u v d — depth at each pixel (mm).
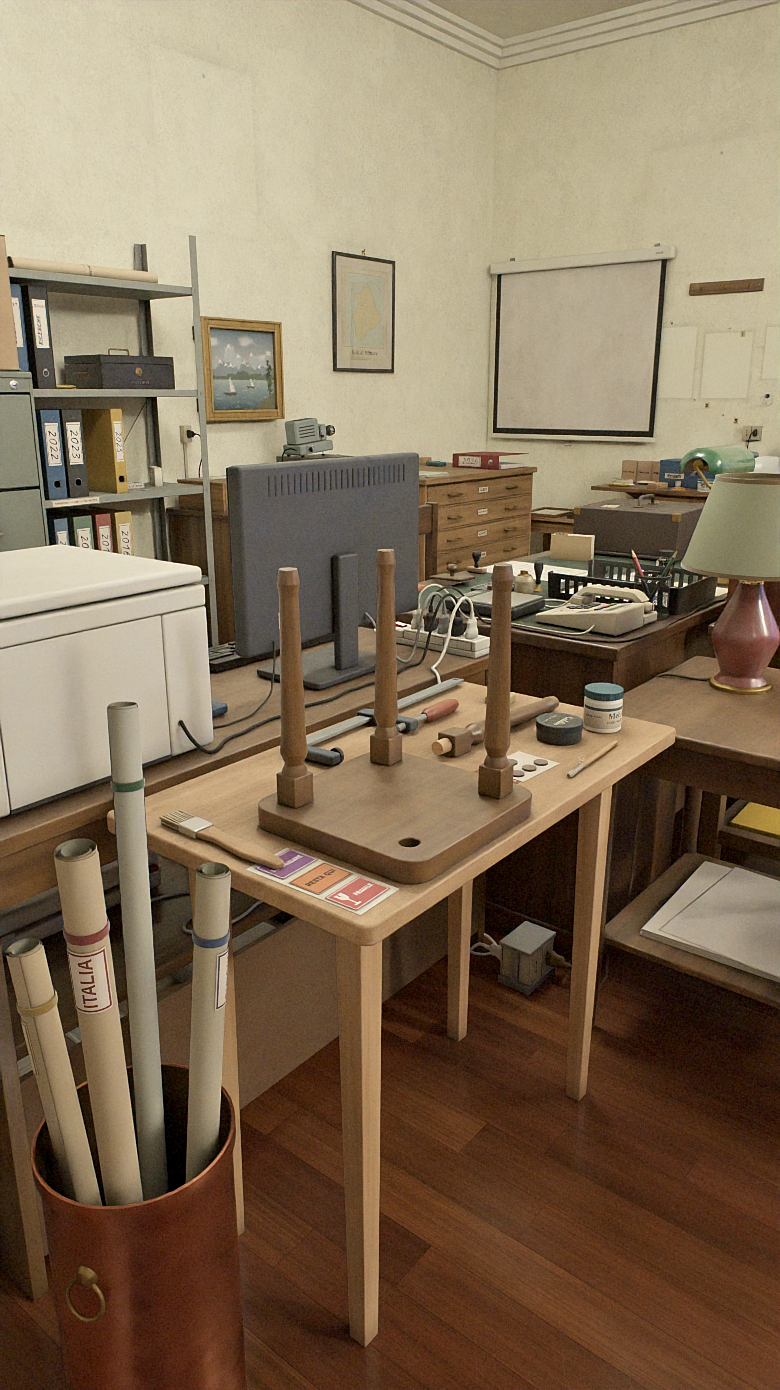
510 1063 1859
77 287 3544
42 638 1225
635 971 2155
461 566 4996
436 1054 1884
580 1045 1723
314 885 1067
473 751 1474
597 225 5473
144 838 1048
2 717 1202
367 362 5205
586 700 1557
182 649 1408
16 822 1231
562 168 5525
